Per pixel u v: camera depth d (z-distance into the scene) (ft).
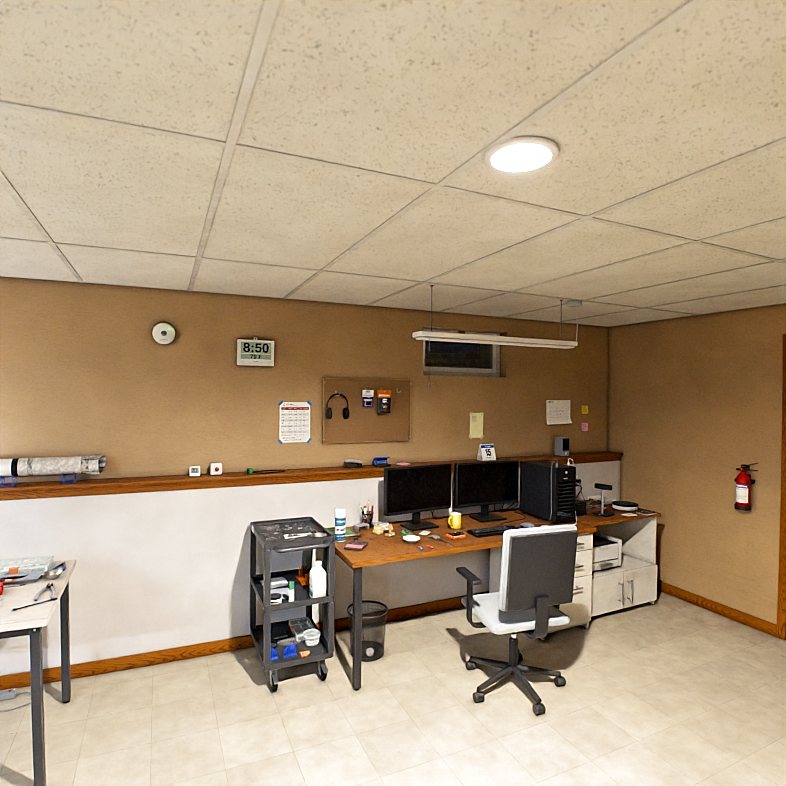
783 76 3.095
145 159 4.428
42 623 6.393
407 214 5.821
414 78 3.247
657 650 10.482
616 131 3.863
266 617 8.837
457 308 12.437
